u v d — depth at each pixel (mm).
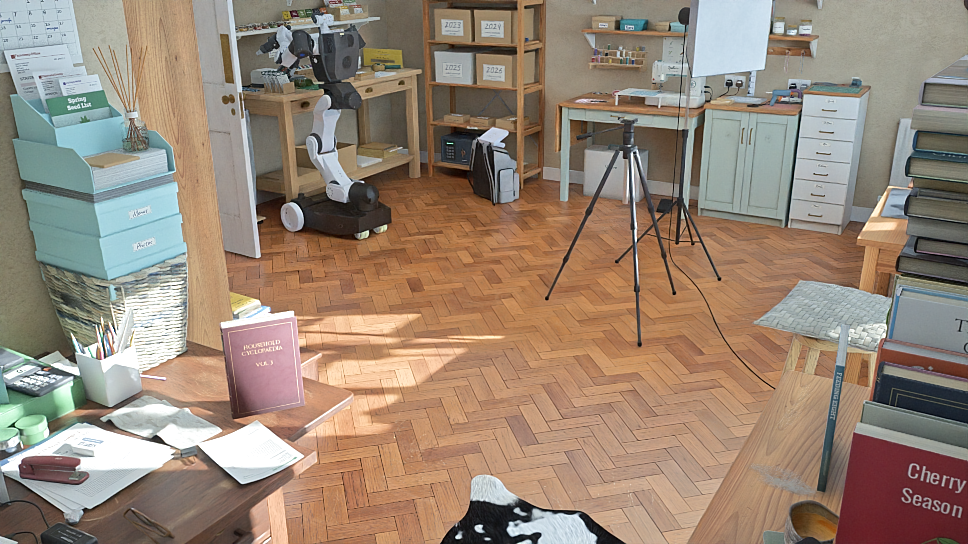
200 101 2758
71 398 2035
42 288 2334
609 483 3018
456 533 2762
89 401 2087
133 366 2097
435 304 4576
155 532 1567
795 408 1619
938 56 5301
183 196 2766
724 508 1333
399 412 3505
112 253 2135
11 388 1986
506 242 5535
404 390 3681
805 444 1502
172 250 2291
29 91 2163
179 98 2685
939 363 820
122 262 2165
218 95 5022
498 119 6729
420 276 4975
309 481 3055
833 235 5578
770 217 5739
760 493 1369
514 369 3856
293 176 5870
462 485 3019
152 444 1883
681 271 4994
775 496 1361
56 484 1744
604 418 3438
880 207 3614
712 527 1290
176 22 2626
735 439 3278
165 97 2639
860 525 794
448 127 7419
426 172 7328
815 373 3780
